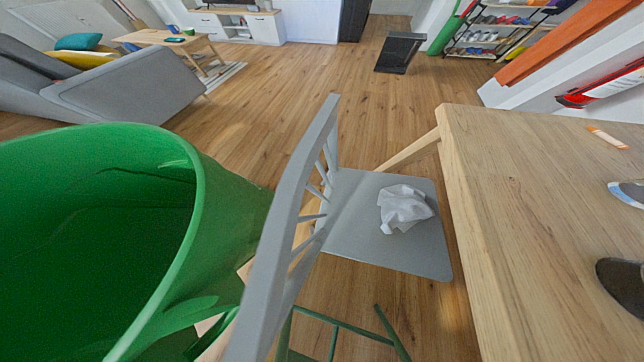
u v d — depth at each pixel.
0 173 0.309
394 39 1.644
